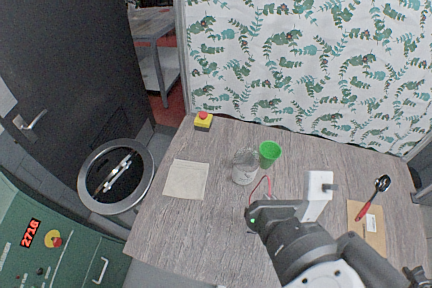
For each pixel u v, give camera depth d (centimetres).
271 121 84.1
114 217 61.1
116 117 114.5
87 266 59.7
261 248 51.4
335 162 73.6
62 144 71.1
